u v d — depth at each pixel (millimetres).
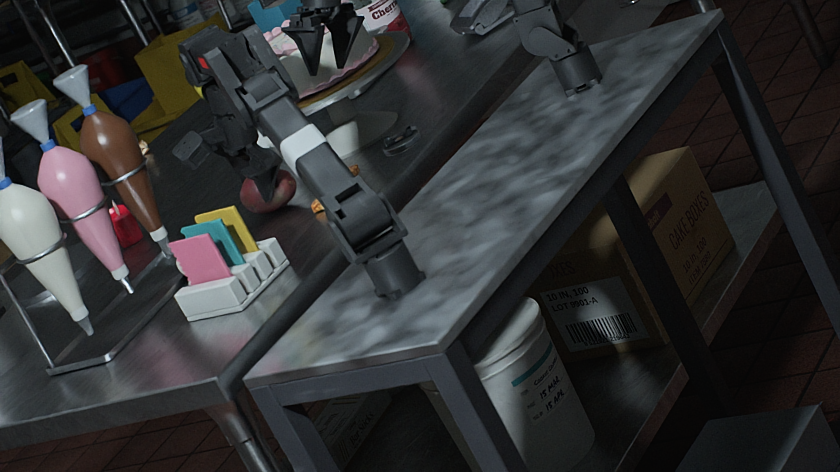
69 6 9528
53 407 2915
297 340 2749
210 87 3117
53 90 9720
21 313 3007
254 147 3158
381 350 2574
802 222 3245
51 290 3002
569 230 2761
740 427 3348
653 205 3839
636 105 2943
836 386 3869
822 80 5332
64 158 3041
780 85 5447
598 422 3634
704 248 3946
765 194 4185
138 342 2993
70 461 5481
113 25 9902
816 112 5159
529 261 2682
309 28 3060
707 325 3787
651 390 3647
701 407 4051
